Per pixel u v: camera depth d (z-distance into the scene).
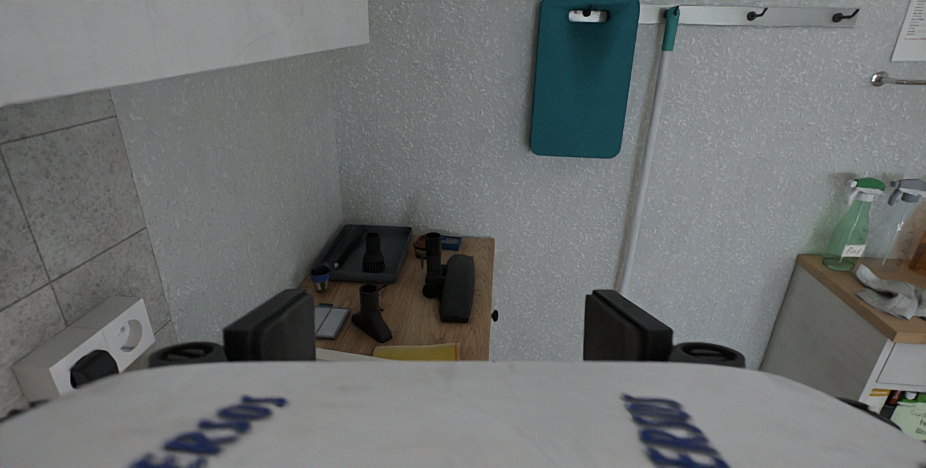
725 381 0.058
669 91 1.268
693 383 0.057
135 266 0.628
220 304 0.847
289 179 1.104
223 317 0.859
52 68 0.156
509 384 0.054
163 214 0.688
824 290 1.300
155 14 0.200
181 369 0.063
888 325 1.083
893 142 1.270
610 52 1.184
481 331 1.031
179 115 0.711
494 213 1.452
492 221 1.463
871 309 1.141
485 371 0.060
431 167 1.410
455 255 1.302
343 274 1.198
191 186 0.748
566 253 1.484
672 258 1.460
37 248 0.492
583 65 1.199
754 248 1.424
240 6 0.264
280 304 0.113
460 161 1.395
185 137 0.727
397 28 1.263
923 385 1.128
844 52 1.195
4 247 0.459
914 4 1.141
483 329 1.038
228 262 0.866
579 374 0.060
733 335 1.551
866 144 1.278
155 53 0.201
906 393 1.256
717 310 1.519
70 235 0.529
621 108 1.226
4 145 0.454
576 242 1.467
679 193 1.377
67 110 0.517
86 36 0.168
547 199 1.419
